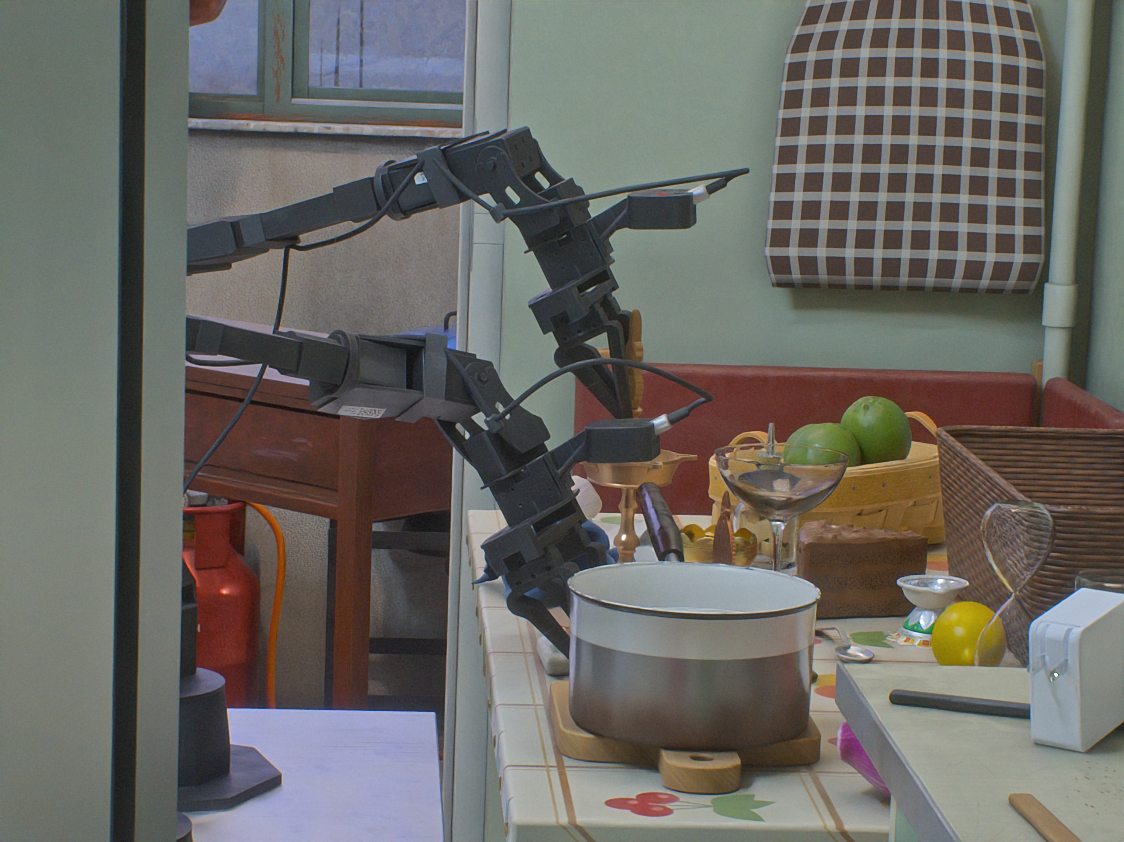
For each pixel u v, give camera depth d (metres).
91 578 0.902
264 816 2.304
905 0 3.076
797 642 1.862
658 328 3.158
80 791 0.906
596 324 2.153
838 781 1.855
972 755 1.496
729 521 2.217
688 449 3.118
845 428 2.560
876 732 1.553
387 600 5.020
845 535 2.341
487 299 3.233
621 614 1.841
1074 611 1.518
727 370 3.109
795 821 1.762
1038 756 1.499
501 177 2.154
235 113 4.921
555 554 2.030
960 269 3.125
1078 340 3.187
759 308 3.161
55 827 0.887
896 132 3.090
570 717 1.918
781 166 3.100
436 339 2.037
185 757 2.343
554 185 2.178
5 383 0.825
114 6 0.890
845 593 2.336
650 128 3.124
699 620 1.825
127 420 0.938
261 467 3.580
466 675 3.297
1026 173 3.116
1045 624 1.506
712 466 2.560
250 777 2.381
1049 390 3.095
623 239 3.141
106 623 0.918
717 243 3.148
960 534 2.396
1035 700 1.515
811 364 3.174
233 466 3.613
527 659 2.159
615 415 2.184
